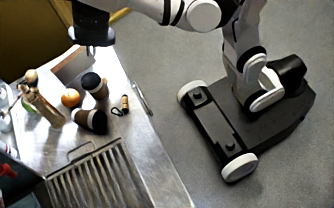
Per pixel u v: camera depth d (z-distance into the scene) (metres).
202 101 1.803
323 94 1.886
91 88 0.996
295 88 1.713
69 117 1.083
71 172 0.971
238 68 1.356
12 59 1.595
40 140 1.061
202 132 1.774
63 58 1.069
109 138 1.007
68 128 1.061
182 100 1.924
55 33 1.601
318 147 1.732
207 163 1.836
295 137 1.794
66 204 0.920
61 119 1.057
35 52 1.629
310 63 2.015
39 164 1.014
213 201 1.717
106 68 1.157
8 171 0.665
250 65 1.319
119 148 0.977
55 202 0.899
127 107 1.034
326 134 1.758
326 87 1.904
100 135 1.019
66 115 1.090
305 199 1.609
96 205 0.899
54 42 1.638
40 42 1.599
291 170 1.705
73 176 0.962
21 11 1.428
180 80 2.171
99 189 0.923
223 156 1.629
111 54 1.187
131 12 2.625
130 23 2.561
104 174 0.912
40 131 1.080
